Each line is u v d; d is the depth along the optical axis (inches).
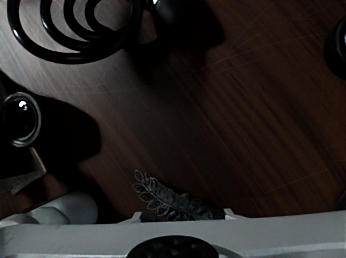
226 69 8.18
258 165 8.08
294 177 7.85
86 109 9.29
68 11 7.46
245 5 7.97
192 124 8.48
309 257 3.45
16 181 9.88
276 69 7.85
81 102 9.33
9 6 6.65
